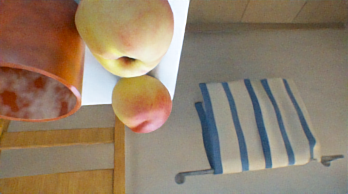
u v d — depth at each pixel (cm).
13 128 78.4
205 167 77.3
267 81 89.5
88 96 33.3
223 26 118.2
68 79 14.9
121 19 14.5
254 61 107.9
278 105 84.2
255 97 83.1
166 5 16.4
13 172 70.6
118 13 14.4
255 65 106.5
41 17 15.5
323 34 124.9
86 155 75.7
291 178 77.9
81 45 18.2
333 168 81.5
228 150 71.6
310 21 127.0
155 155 77.9
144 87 26.2
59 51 15.1
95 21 14.9
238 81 87.9
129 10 14.5
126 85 26.3
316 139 76.0
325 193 76.2
